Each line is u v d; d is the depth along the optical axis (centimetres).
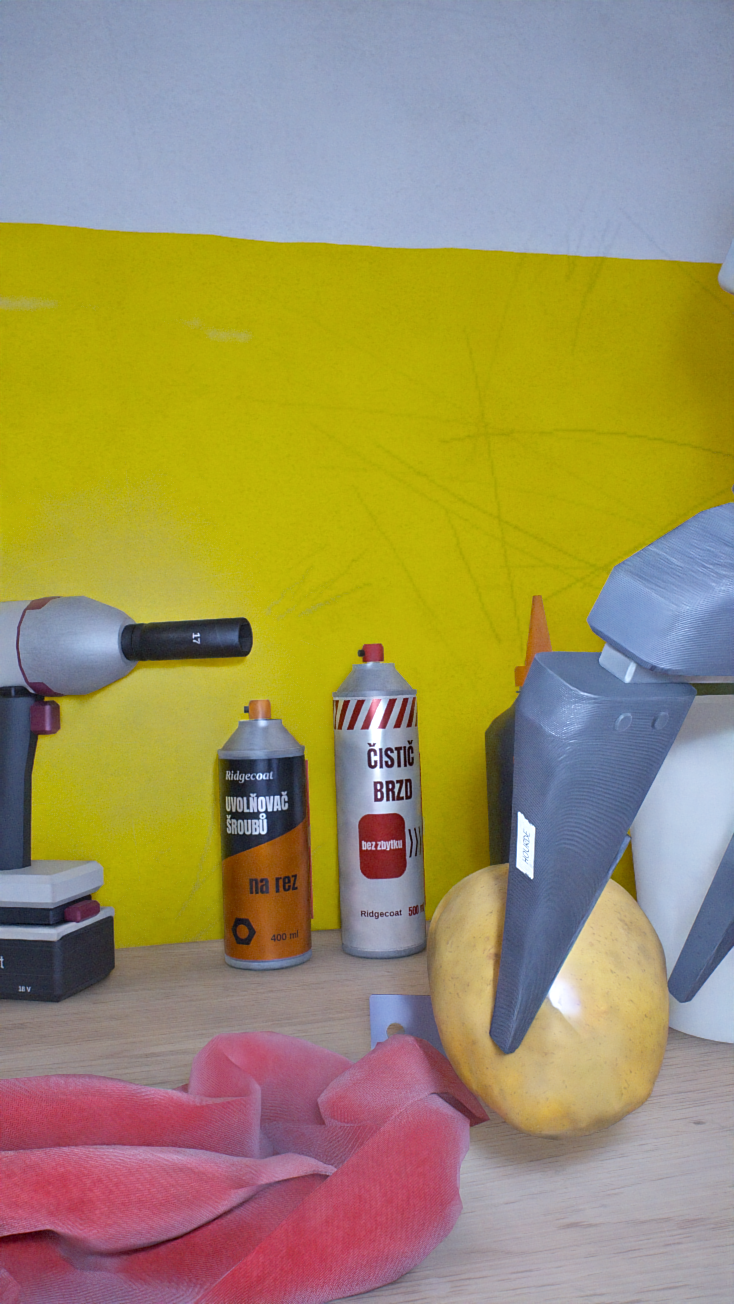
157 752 88.5
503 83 96.8
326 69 93.2
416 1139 37.8
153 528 88.9
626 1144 47.3
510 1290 36.5
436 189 95.1
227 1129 39.5
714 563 23.0
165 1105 38.5
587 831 24.8
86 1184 34.3
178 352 89.7
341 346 92.8
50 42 88.1
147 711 88.4
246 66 91.7
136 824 87.9
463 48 96.1
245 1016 67.4
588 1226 40.5
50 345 87.4
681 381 99.9
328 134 93.1
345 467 92.6
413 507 93.9
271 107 92.0
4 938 72.4
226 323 90.7
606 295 98.5
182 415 89.7
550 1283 36.8
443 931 32.9
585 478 97.5
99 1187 34.4
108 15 89.2
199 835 89.0
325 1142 41.1
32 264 87.3
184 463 89.6
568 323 97.6
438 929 33.3
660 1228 40.2
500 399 95.9
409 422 94.0
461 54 96.0
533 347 96.8
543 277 97.2
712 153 101.3
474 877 33.8
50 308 87.5
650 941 31.4
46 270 87.5
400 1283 37.2
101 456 88.1
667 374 99.6
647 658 22.7
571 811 24.0
